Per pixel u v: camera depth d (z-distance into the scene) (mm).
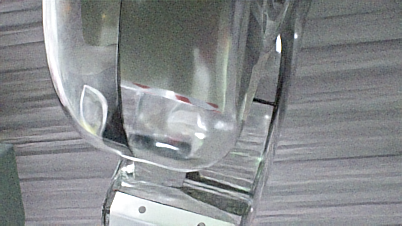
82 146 229
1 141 236
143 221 171
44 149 233
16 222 102
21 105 228
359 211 214
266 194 220
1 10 214
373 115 200
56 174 236
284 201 219
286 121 207
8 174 99
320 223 220
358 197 212
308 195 216
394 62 192
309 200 217
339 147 207
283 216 222
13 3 212
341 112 202
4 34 218
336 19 191
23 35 216
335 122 204
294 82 202
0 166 96
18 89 225
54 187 239
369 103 199
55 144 231
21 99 227
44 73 220
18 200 103
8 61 222
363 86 197
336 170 210
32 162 236
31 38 216
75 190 237
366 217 215
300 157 211
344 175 210
